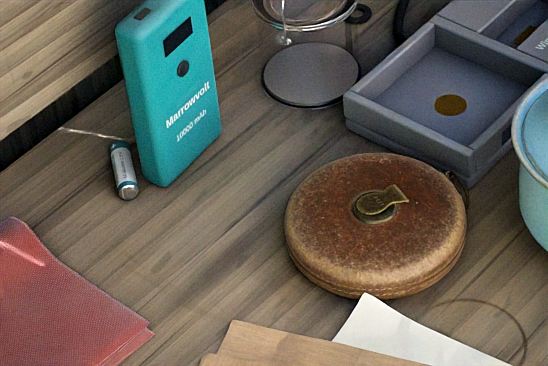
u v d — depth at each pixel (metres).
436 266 0.913
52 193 1.019
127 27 0.921
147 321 0.921
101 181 1.024
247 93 1.080
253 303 0.931
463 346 0.890
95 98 1.187
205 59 0.989
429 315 0.912
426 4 1.140
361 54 1.102
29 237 0.967
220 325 0.920
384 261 0.910
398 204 0.942
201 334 0.916
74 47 0.958
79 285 0.948
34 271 0.958
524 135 0.903
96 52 0.977
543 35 1.048
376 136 1.022
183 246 0.972
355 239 0.924
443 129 1.017
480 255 0.945
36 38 0.926
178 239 0.977
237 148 1.037
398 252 0.914
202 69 0.990
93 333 0.914
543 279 0.927
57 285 0.949
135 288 0.948
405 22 1.126
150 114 0.961
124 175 1.005
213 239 0.975
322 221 0.938
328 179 0.966
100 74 1.179
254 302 0.932
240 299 0.934
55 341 0.913
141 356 0.907
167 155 0.992
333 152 1.027
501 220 0.966
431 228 0.926
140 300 0.940
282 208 0.990
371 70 1.035
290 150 1.031
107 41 0.982
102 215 0.999
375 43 1.110
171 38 0.943
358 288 0.910
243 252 0.964
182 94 0.980
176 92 0.973
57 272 0.958
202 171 1.023
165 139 0.983
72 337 0.913
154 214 0.996
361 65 1.093
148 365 0.901
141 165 1.007
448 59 1.071
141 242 0.978
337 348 0.895
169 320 0.926
